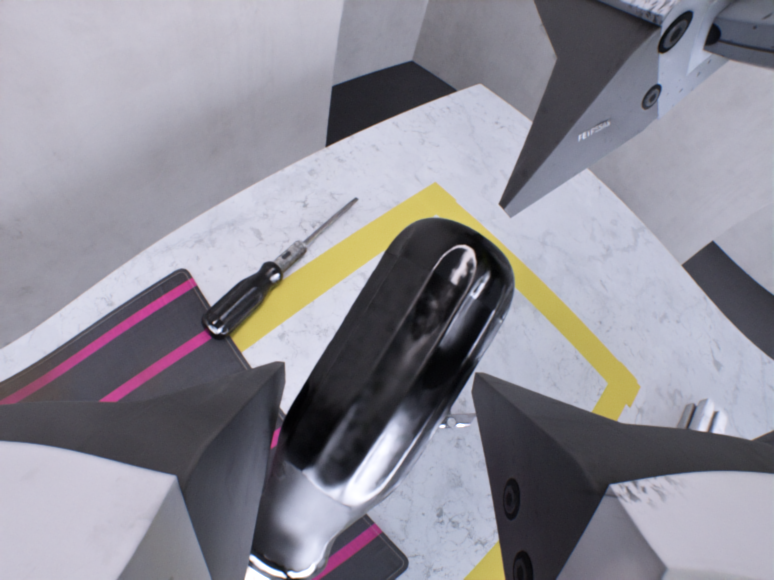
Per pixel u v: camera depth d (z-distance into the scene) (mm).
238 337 383
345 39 1552
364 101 1739
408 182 517
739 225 1687
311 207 471
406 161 535
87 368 331
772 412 453
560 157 92
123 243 617
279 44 548
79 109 387
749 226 1654
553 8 84
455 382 83
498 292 81
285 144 761
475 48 1670
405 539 319
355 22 1500
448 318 78
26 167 385
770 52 69
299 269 429
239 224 443
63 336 342
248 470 64
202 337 372
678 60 78
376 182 507
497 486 73
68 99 369
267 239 440
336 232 460
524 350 430
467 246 80
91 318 358
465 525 332
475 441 374
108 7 334
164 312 376
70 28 326
